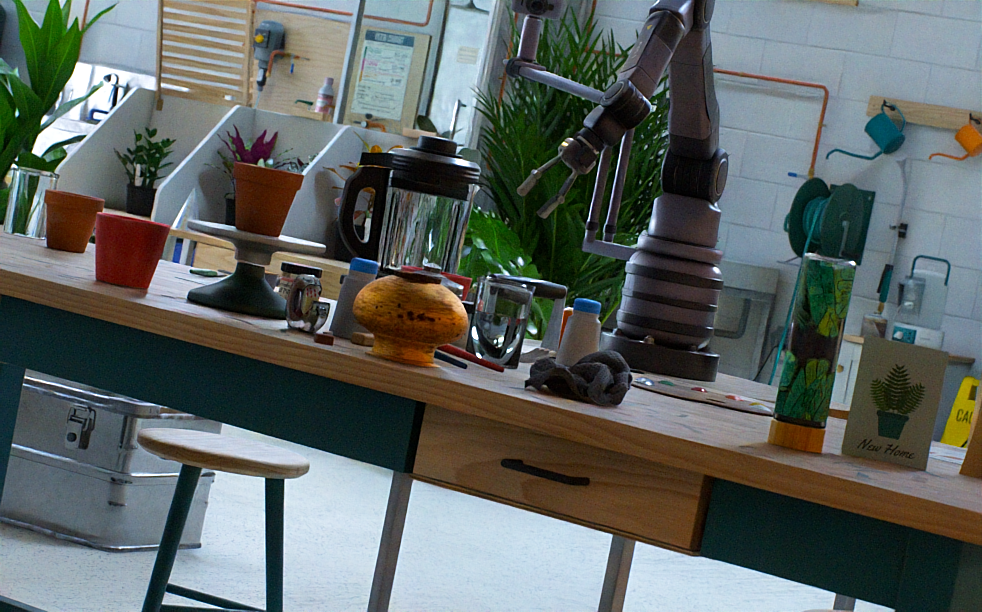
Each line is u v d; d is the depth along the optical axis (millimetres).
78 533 6341
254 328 3586
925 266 11393
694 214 4585
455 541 7622
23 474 6423
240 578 6292
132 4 14116
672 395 3809
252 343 3528
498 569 7236
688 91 4479
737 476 3098
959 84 11366
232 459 4706
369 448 3481
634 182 9412
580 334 3822
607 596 4265
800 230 11431
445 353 3814
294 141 10147
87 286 3777
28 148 10533
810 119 11761
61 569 5955
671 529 3213
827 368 3289
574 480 3257
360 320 3489
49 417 6396
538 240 9308
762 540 3142
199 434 4945
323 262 9361
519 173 9225
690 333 4569
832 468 3125
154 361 3704
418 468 3433
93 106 14200
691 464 3134
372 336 3653
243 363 3612
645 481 3239
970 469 3393
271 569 4860
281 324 3762
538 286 3923
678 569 7940
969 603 3029
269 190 3860
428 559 7173
